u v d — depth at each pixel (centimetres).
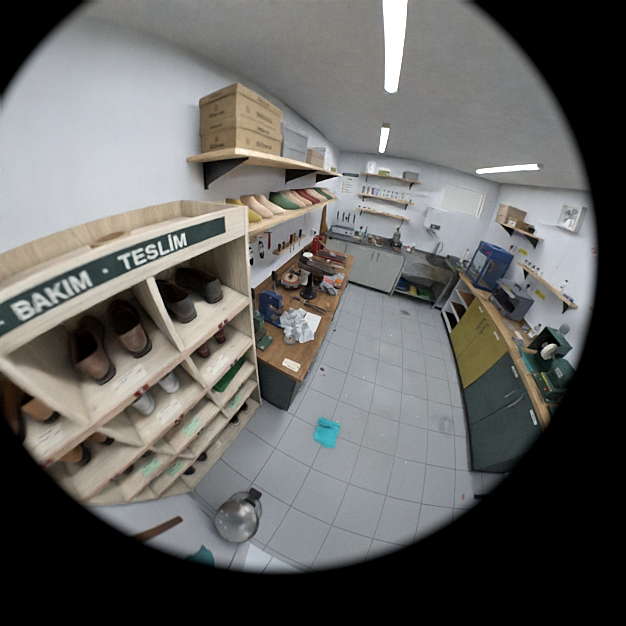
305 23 29.3
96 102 24.9
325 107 101.6
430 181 210.9
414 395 116.8
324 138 189.3
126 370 29.1
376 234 295.1
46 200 22.8
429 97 53.3
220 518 30.0
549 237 60.2
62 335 26.1
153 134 44.8
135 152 42.1
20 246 17.9
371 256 266.8
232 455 81.7
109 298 44.9
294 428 105.2
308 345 95.8
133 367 30.5
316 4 21.1
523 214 96.1
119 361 30.6
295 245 191.2
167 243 29.6
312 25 29.9
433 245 241.6
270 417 113.9
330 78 62.9
